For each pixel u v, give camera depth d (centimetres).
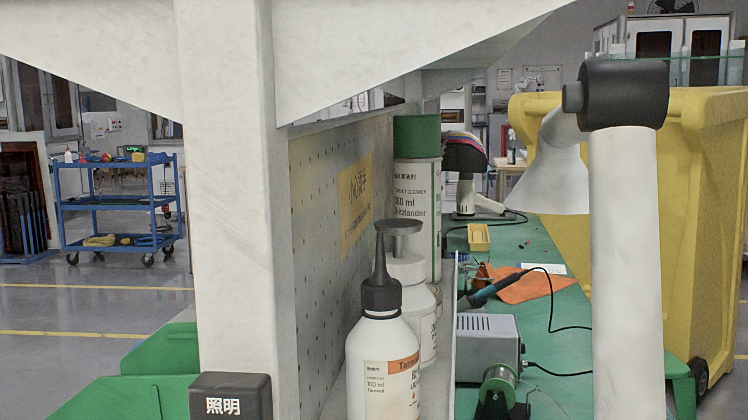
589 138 43.2
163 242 509.9
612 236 40.6
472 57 98.5
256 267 29.9
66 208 497.4
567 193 67.9
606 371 40.0
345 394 48.6
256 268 29.9
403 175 72.7
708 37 564.8
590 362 120.6
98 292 437.7
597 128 43.0
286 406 32.4
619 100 41.4
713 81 570.7
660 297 40.4
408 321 51.0
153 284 453.7
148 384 42.4
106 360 323.7
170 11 30.1
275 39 29.7
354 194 59.6
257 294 30.1
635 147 40.9
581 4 977.4
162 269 492.8
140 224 669.9
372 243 72.0
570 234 288.0
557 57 996.0
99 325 373.9
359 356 41.1
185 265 503.1
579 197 67.7
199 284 30.5
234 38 28.1
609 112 41.8
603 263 41.0
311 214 42.7
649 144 41.3
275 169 30.3
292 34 29.5
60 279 471.3
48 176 534.1
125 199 535.9
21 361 324.7
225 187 29.4
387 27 28.9
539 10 27.8
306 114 30.1
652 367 39.2
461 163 181.0
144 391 42.5
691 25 564.2
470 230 234.5
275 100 30.2
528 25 51.2
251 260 29.9
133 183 992.8
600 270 41.1
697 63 564.7
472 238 220.6
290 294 33.0
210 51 28.3
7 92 665.6
